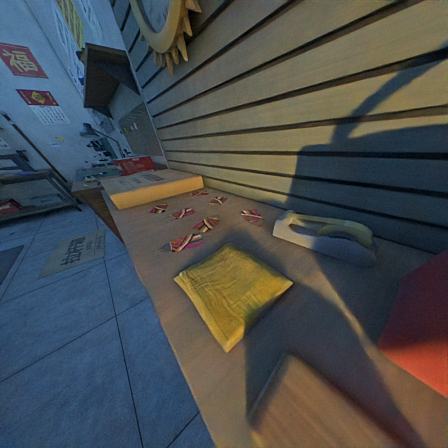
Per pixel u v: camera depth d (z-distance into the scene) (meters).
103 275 1.091
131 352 0.674
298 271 0.217
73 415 0.525
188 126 0.521
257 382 0.123
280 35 0.229
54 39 1.452
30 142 1.915
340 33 0.193
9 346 0.729
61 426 0.506
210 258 0.244
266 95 0.287
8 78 1.624
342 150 0.247
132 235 0.336
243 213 0.390
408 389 0.114
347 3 0.173
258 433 0.088
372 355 0.132
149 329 0.752
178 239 0.307
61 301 0.927
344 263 0.225
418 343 0.102
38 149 2.003
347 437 0.085
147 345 0.693
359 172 0.246
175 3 0.276
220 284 0.199
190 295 0.190
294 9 0.205
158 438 0.473
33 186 2.152
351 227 0.208
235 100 0.340
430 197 0.205
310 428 0.088
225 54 0.303
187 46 0.366
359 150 0.232
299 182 0.331
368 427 0.087
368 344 0.139
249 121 0.342
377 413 0.105
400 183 0.218
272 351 0.139
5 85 1.635
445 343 0.089
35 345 0.725
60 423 0.512
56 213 2.245
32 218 2.138
